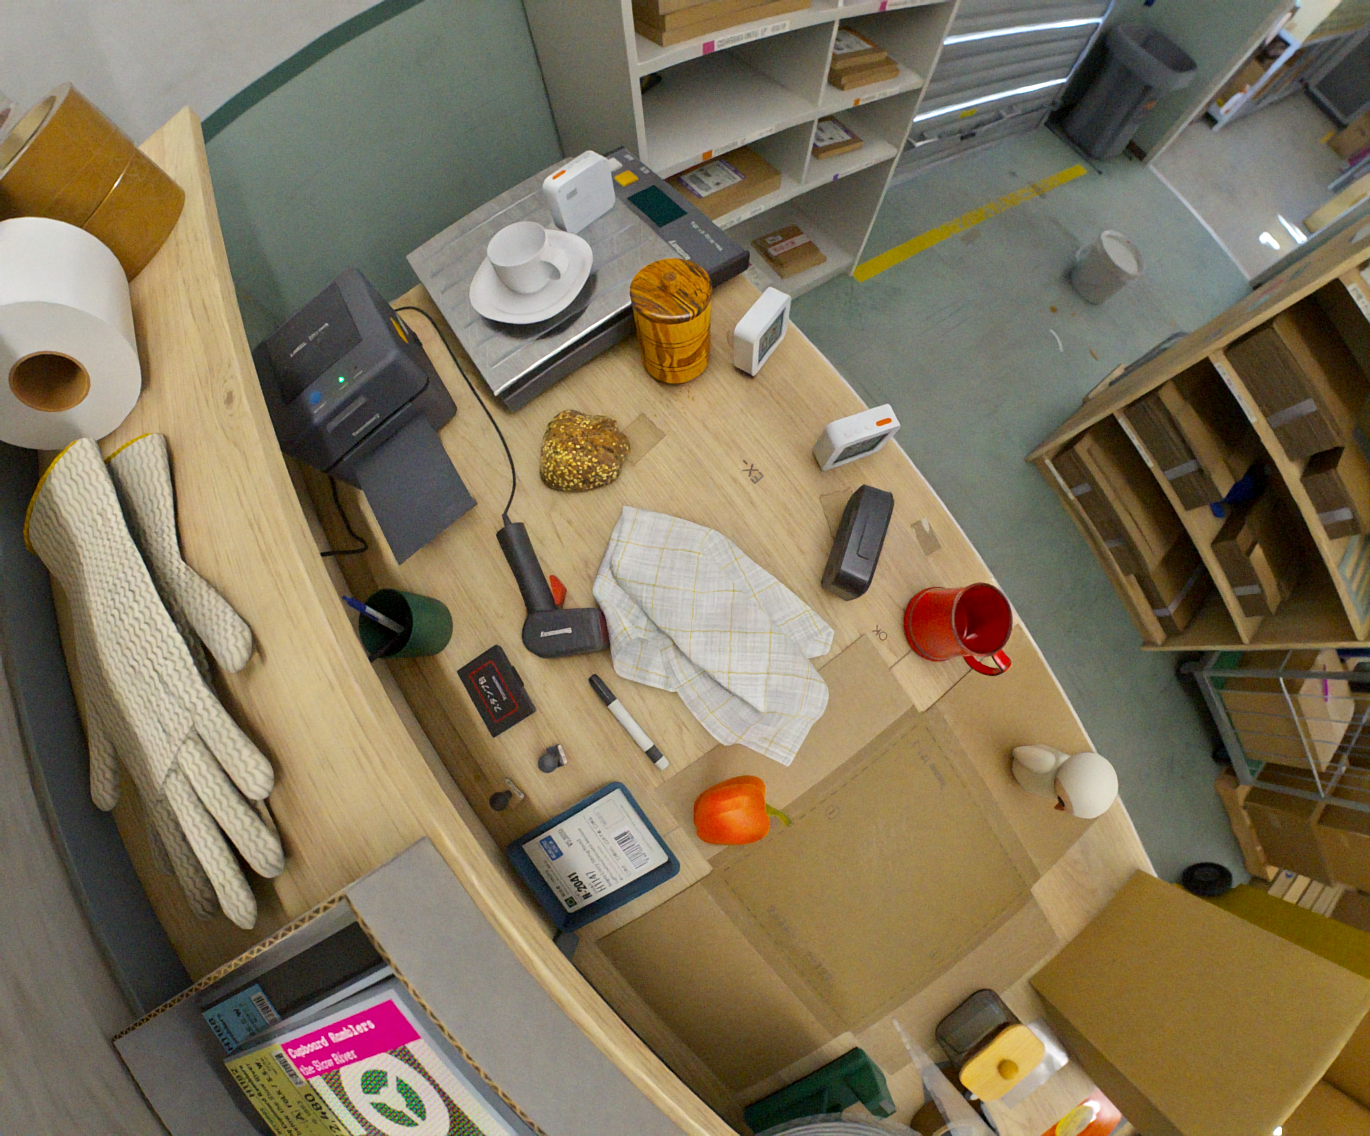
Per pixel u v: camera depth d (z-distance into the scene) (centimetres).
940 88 123.4
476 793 54.1
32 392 13.7
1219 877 112.4
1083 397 153.6
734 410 59.5
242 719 16.2
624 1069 14.1
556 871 51.9
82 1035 10.2
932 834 51.8
